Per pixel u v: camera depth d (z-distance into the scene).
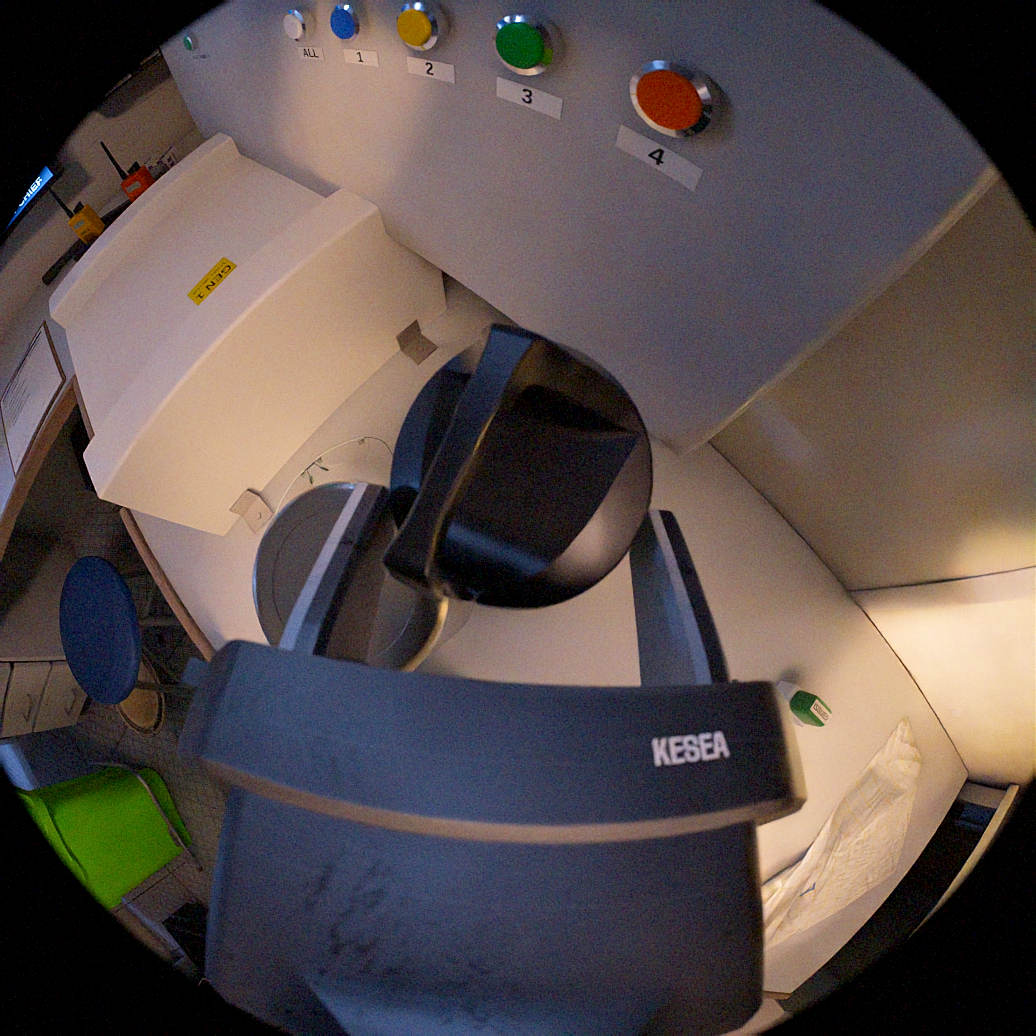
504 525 0.112
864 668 0.416
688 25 0.061
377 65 0.137
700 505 0.447
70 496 0.998
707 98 0.079
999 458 0.166
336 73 0.153
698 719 0.059
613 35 0.077
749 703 0.061
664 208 0.135
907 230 0.070
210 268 0.300
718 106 0.082
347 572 0.091
